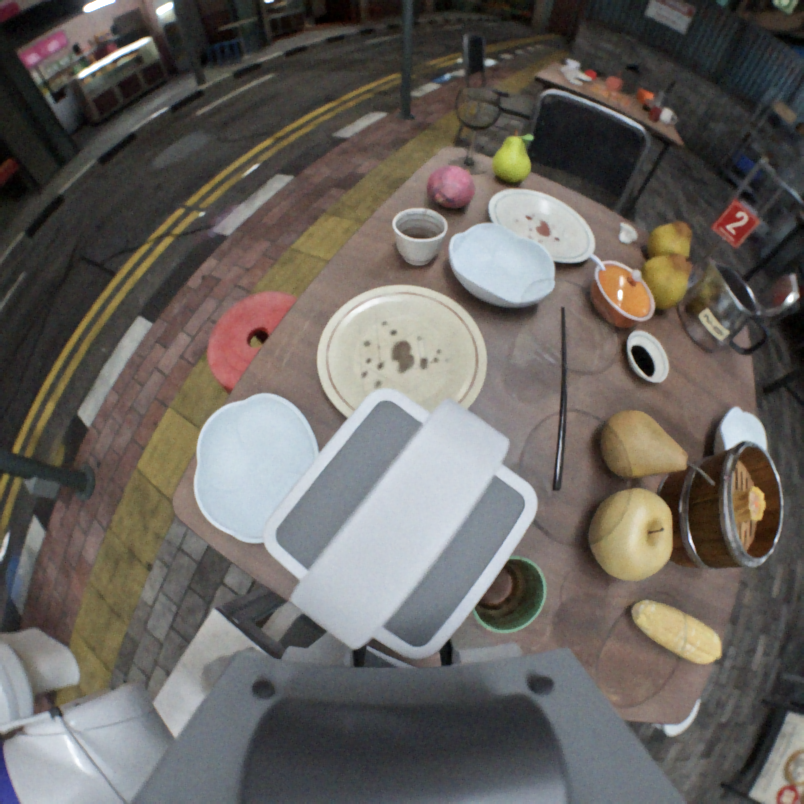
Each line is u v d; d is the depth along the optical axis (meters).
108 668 0.745
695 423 0.340
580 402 0.348
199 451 0.283
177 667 0.325
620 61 2.022
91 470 1.021
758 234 1.648
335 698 0.060
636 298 0.334
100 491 1.006
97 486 1.012
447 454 0.080
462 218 0.447
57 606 0.800
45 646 0.654
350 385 0.340
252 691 0.057
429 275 0.404
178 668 0.325
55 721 0.093
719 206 1.947
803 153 0.789
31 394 1.149
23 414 1.106
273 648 0.374
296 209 1.515
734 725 0.573
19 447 1.042
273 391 0.349
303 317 0.381
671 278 0.335
